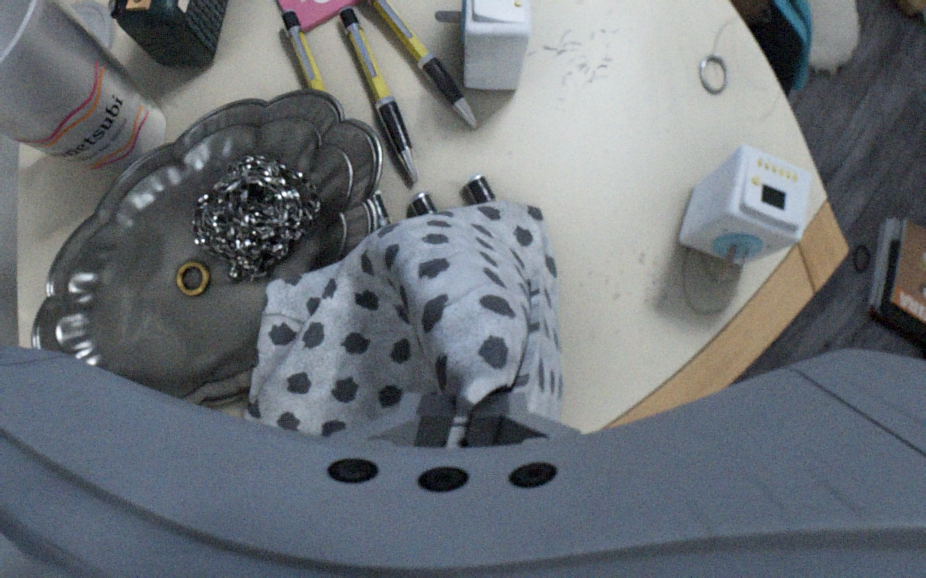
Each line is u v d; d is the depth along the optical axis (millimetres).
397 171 259
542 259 171
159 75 404
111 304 290
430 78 274
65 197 372
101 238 317
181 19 339
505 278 130
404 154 253
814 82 283
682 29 190
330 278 214
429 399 78
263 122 309
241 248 256
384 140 276
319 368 176
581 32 238
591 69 222
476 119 251
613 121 198
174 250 296
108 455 51
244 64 367
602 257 161
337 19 348
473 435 61
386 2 315
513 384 102
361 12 340
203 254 285
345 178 261
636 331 120
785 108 101
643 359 105
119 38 457
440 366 93
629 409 89
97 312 290
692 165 148
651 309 121
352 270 199
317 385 171
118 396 73
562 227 186
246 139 314
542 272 165
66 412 64
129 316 279
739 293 74
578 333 144
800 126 291
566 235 182
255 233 274
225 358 232
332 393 167
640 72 200
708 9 180
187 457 52
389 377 165
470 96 261
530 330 110
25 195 395
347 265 203
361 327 184
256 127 310
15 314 481
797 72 210
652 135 177
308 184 277
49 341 277
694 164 147
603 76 215
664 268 129
